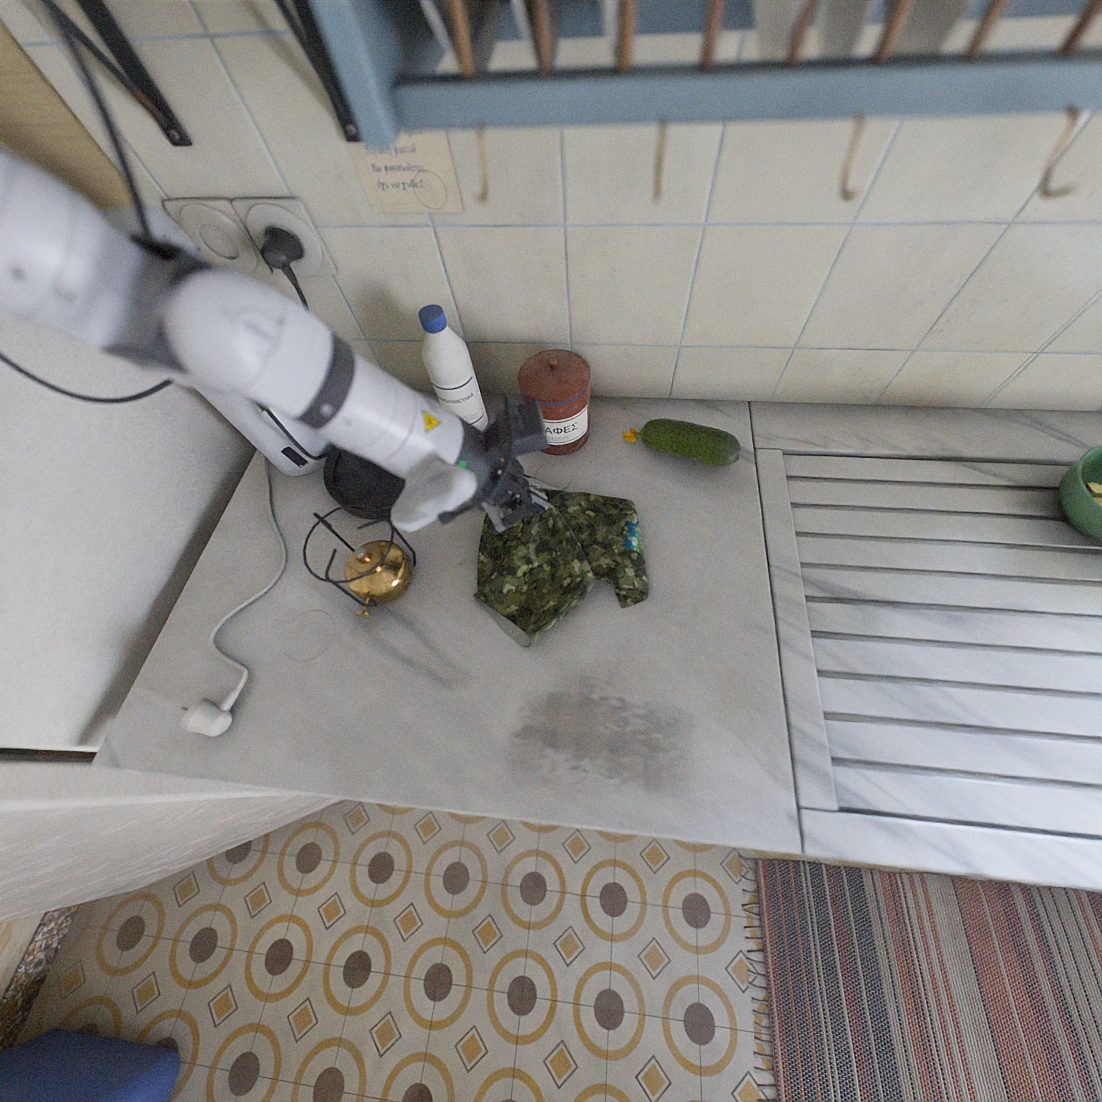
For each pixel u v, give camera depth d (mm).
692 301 560
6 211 191
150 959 1098
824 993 1000
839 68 225
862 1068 943
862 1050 956
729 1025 988
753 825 439
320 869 1164
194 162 477
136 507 570
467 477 366
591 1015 1008
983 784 450
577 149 435
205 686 533
